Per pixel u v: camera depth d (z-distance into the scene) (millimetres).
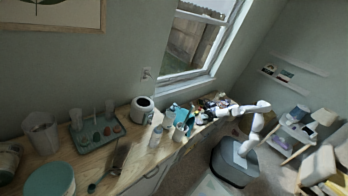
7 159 494
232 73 2295
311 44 1940
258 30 1915
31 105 621
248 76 2610
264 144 2434
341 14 1697
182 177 1611
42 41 518
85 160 644
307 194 1859
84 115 845
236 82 2790
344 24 1699
